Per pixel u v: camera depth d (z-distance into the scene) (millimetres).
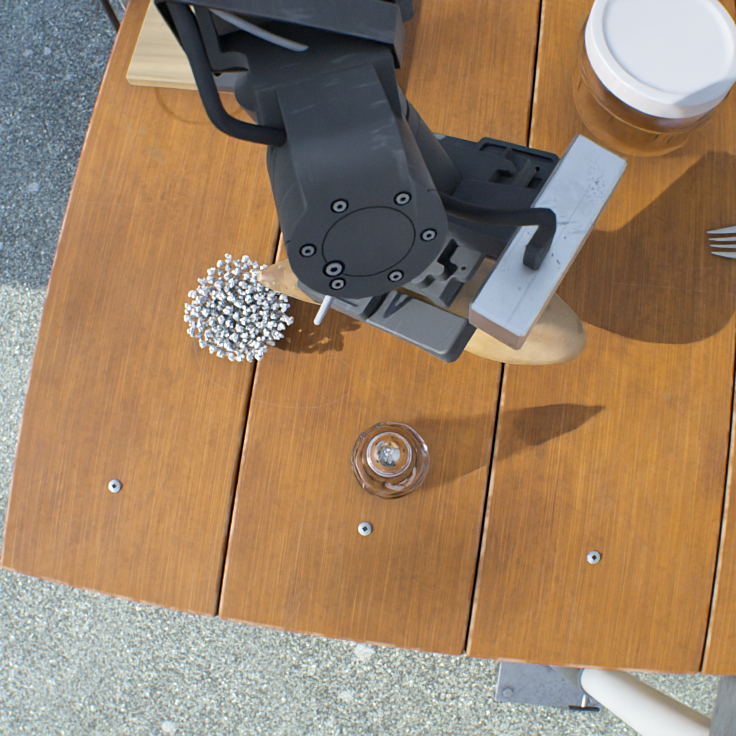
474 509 585
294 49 320
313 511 583
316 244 311
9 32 1642
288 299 614
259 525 581
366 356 606
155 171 634
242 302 582
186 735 1360
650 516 584
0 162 1577
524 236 363
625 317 614
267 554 577
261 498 585
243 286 587
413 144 325
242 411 597
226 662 1390
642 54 544
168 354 605
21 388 1484
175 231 624
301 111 299
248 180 633
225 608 569
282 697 1379
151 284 616
